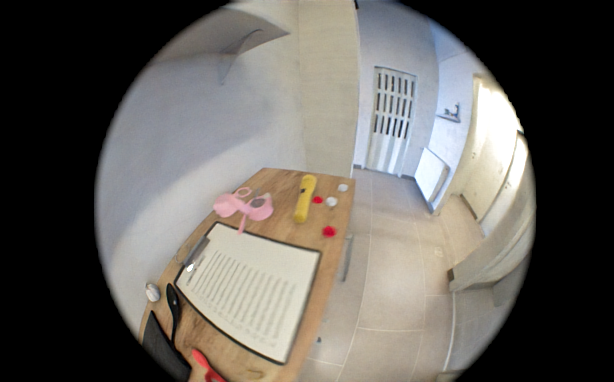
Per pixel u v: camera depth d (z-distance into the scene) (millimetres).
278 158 691
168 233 213
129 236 84
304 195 344
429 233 1251
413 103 1354
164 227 200
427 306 670
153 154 135
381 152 2174
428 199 1471
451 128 925
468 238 1061
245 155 462
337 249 260
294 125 751
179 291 153
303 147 963
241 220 325
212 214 345
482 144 915
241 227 307
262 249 257
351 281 973
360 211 1588
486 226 978
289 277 214
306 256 246
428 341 418
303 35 358
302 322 158
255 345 118
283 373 87
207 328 120
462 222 1296
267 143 569
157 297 107
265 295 187
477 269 437
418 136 1635
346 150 891
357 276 1002
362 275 1004
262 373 79
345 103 670
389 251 1151
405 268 993
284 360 105
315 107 745
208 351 83
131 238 90
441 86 797
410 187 2000
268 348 117
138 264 99
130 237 87
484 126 668
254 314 159
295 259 241
